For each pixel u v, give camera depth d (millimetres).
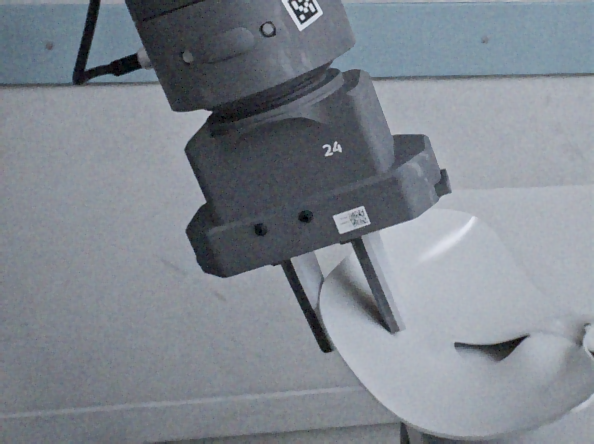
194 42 278
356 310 345
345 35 307
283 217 311
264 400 1535
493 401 313
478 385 327
